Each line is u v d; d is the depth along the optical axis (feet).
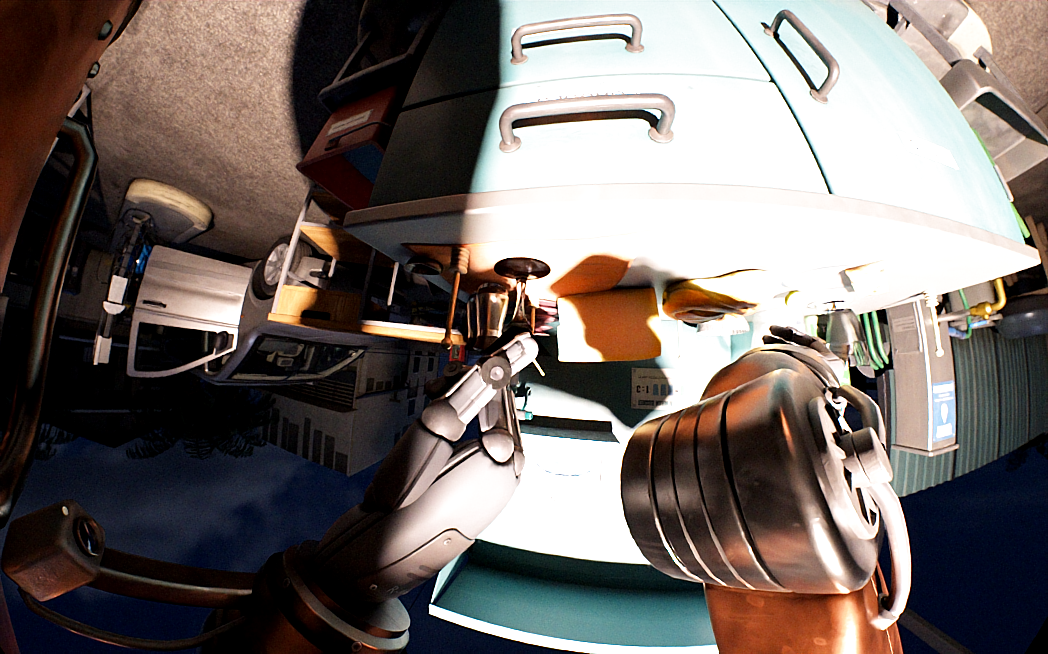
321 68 2.363
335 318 3.592
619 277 1.027
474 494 0.257
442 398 0.314
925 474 2.550
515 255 0.891
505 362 0.332
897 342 1.383
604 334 1.184
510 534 1.771
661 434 0.272
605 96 0.529
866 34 0.507
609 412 1.847
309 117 3.078
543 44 0.825
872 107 0.459
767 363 0.300
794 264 0.706
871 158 0.441
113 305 3.886
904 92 0.419
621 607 1.260
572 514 1.716
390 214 0.706
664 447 0.252
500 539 1.775
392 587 0.208
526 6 0.951
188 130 2.732
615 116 0.661
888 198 0.408
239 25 1.561
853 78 0.496
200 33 1.442
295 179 4.518
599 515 1.671
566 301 1.361
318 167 1.500
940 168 0.345
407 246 0.864
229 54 1.838
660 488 0.225
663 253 0.776
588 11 0.842
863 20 0.523
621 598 1.360
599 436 1.691
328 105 1.536
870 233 0.435
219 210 5.448
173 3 0.973
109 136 2.079
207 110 2.501
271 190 4.819
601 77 0.714
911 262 0.482
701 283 0.926
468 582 1.494
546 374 2.024
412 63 1.300
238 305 6.871
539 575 1.634
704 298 0.913
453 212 0.654
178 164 3.432
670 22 0.729
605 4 0.837
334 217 4.655
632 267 0.919
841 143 0.477
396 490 0.239
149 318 4.749
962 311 0.806
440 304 16.549
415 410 52.106
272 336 7.277
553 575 1.613
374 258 3.945
